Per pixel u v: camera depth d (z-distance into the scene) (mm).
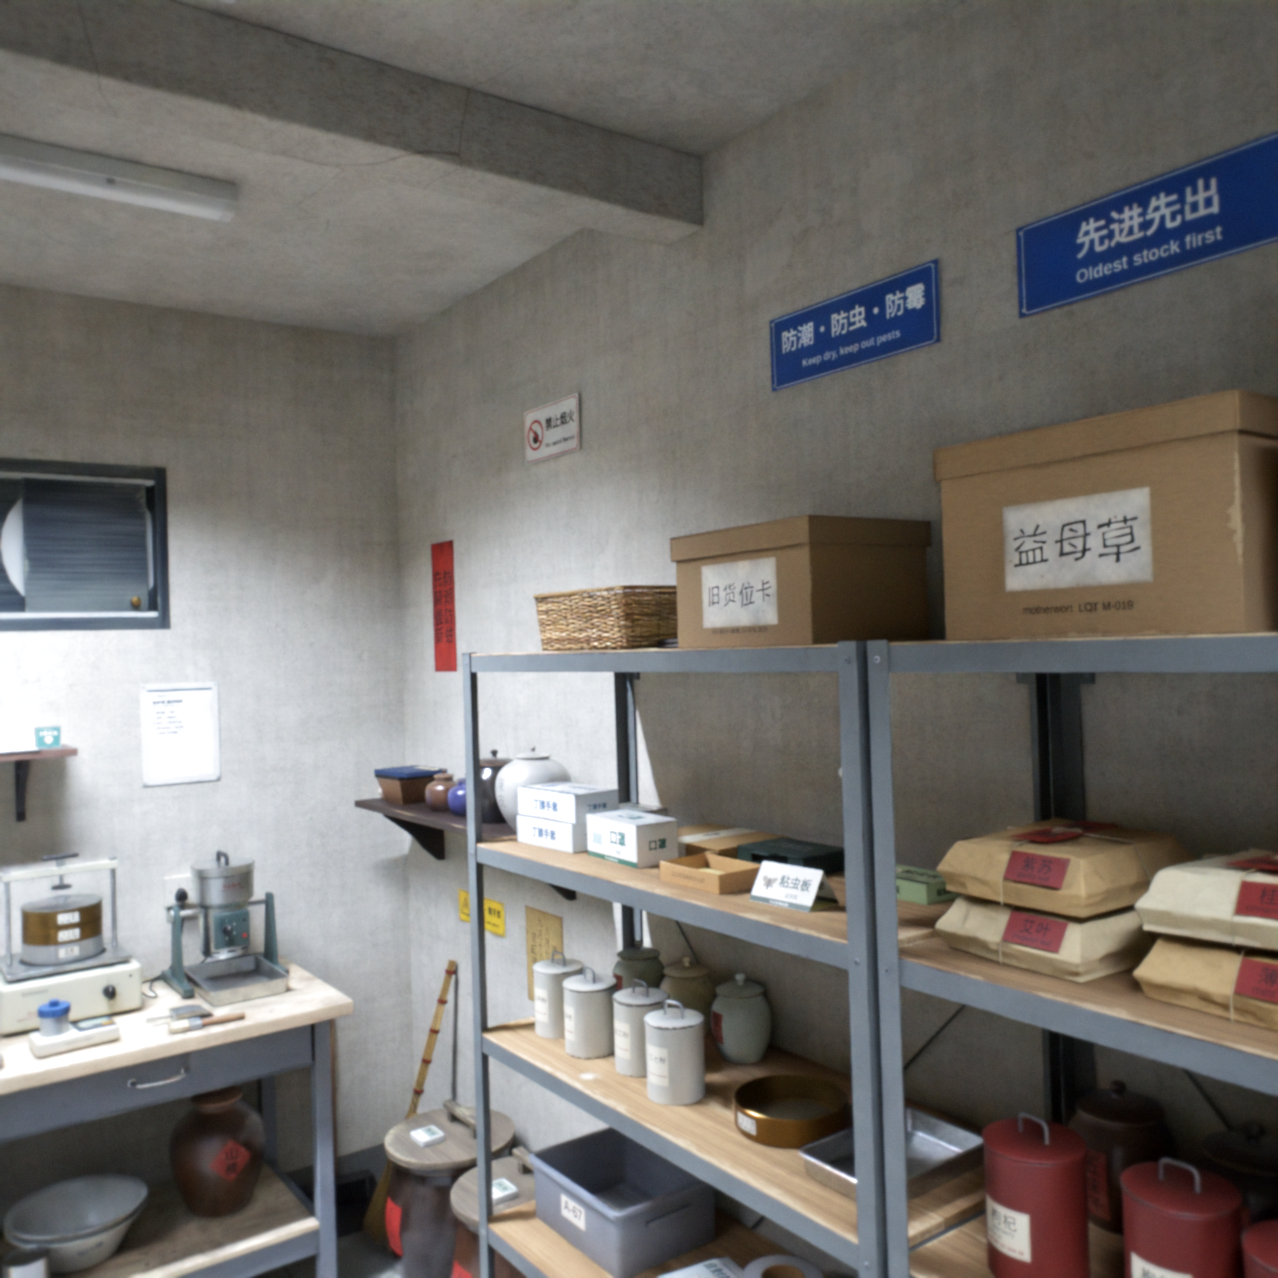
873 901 1562
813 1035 2281
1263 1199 1405
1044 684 1813
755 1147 1888
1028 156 1838
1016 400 1865
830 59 2109
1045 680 1815
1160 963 1291
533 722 3167
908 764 2066
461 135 2159
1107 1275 1480
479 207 2760
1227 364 1583
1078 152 1765
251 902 3352
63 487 3287
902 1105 1504
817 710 2254
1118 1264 1505
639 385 2726
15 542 3248
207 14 1883
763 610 1845
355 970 3755
